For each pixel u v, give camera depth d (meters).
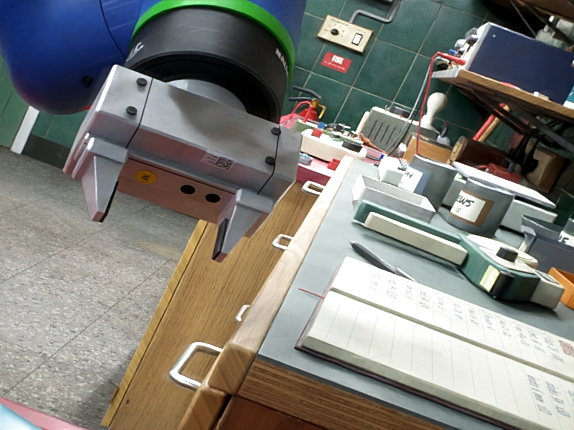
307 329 0.692
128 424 2.282
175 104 0.614
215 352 0.972
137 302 3.487
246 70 0.637
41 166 5.100
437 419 0.608
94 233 4.186
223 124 0.620
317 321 0.689
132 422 2.281
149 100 0.607
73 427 0.560
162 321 2.238
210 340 2.236
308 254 0.953
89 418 2.456
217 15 0.658
